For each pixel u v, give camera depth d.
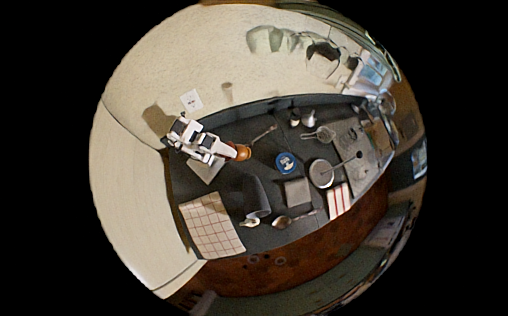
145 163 0.361
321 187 0.479
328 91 0.549
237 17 0.103
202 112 0.461
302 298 0.466
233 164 0.516
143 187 0.307
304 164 0.519
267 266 1.064
